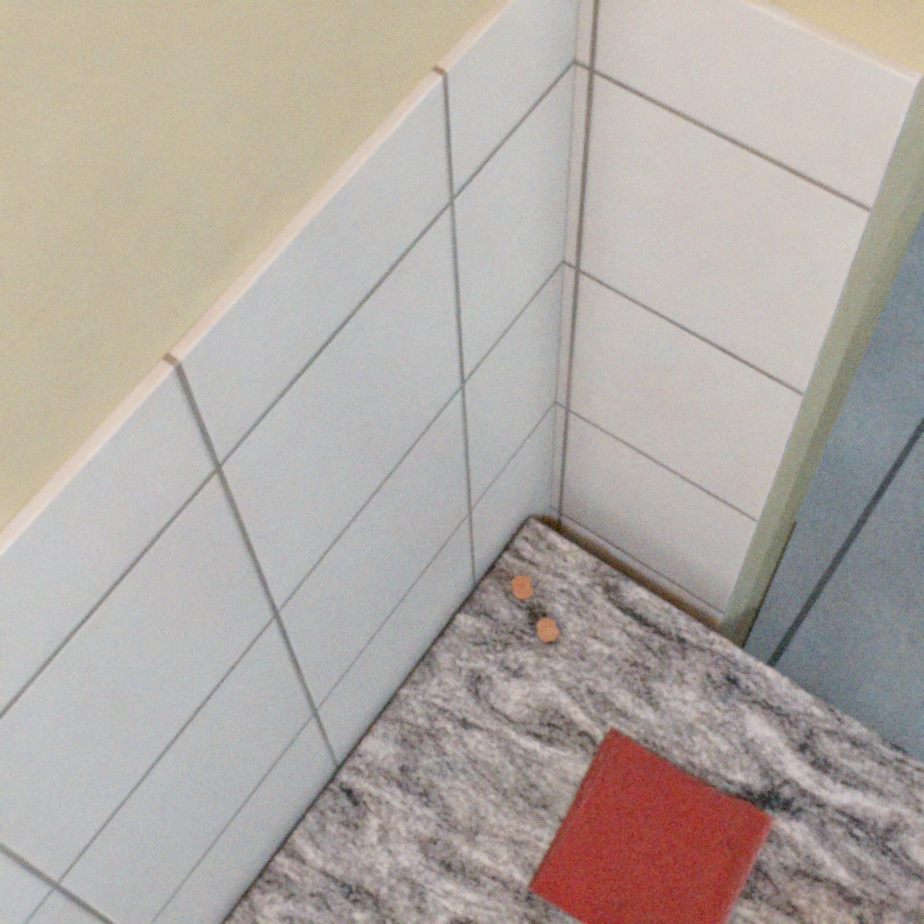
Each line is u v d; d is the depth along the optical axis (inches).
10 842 28.63
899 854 45.01
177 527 27.64
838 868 44.86
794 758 46.56
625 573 53.78
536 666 48.31
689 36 29.61
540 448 47.83
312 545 34.37
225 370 25.97
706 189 33.14
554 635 48.08
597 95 32.95
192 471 26.95
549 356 43.11
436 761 46.86
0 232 19.18
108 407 23.83
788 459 42.28
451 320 34.46
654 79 31.31
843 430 90.07
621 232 36.62
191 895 40.68
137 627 28.45
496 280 35.68
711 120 31.19
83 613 26.19
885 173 29.32
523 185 33.86
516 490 48.02
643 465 45.97
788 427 38.86
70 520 24.05
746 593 54.68
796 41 27.89
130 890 36.12
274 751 40.28
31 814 28.78
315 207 25.85
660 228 35.44
